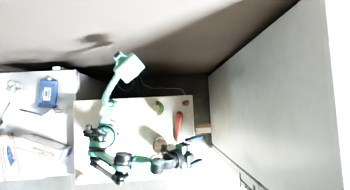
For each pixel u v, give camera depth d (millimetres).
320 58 577
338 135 527
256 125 1027
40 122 1330
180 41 1147
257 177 1046
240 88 1229
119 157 694
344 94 533
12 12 729
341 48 541
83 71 1835
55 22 826
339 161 527
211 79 2038
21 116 1328
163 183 2168
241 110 1230
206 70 2118
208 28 978
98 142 844
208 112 2237
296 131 703
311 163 636
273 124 857
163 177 1260
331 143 553
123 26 901
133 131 1271
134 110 1280
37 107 1336
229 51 1417
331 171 557
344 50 542
